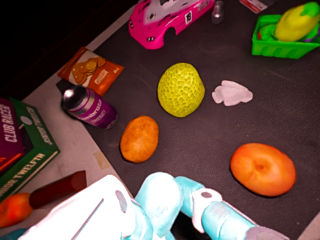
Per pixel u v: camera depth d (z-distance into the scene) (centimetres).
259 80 32.3
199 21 43.9
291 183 19.0
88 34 190.8
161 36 41.1
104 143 36.3
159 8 44.0
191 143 30.9
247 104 31.0
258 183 19.9
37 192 31.9
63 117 43.8
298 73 30.7
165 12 42.5
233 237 6.0
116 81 43.2
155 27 42.3
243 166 21.2
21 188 37.6
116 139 35.8
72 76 43.9
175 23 40.8
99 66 43.4
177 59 40.5
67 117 43.4
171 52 42.0
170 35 44.8
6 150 30.1
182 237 25.3
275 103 29.6
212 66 36.7
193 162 29.4
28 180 37.6
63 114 44.3
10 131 33.9
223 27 40.6
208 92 34.3
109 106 33.7
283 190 19.3
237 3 42.6
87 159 36.3
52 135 42.2
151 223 5.9
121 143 28.4
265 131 28.2
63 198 31.9
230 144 28.9
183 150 30.8
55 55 191.8
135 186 30.5
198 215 7.9
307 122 27.0
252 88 32.0
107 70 43.4
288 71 31.4
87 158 36.4
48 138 39.8
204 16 44.1
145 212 6.1
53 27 221.4
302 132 26.6
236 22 40.1
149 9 45.5
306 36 27.8
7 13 281.8
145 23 44.6
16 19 263.1
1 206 32.0
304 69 30.7
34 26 237.5
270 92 30.7
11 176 33.7
